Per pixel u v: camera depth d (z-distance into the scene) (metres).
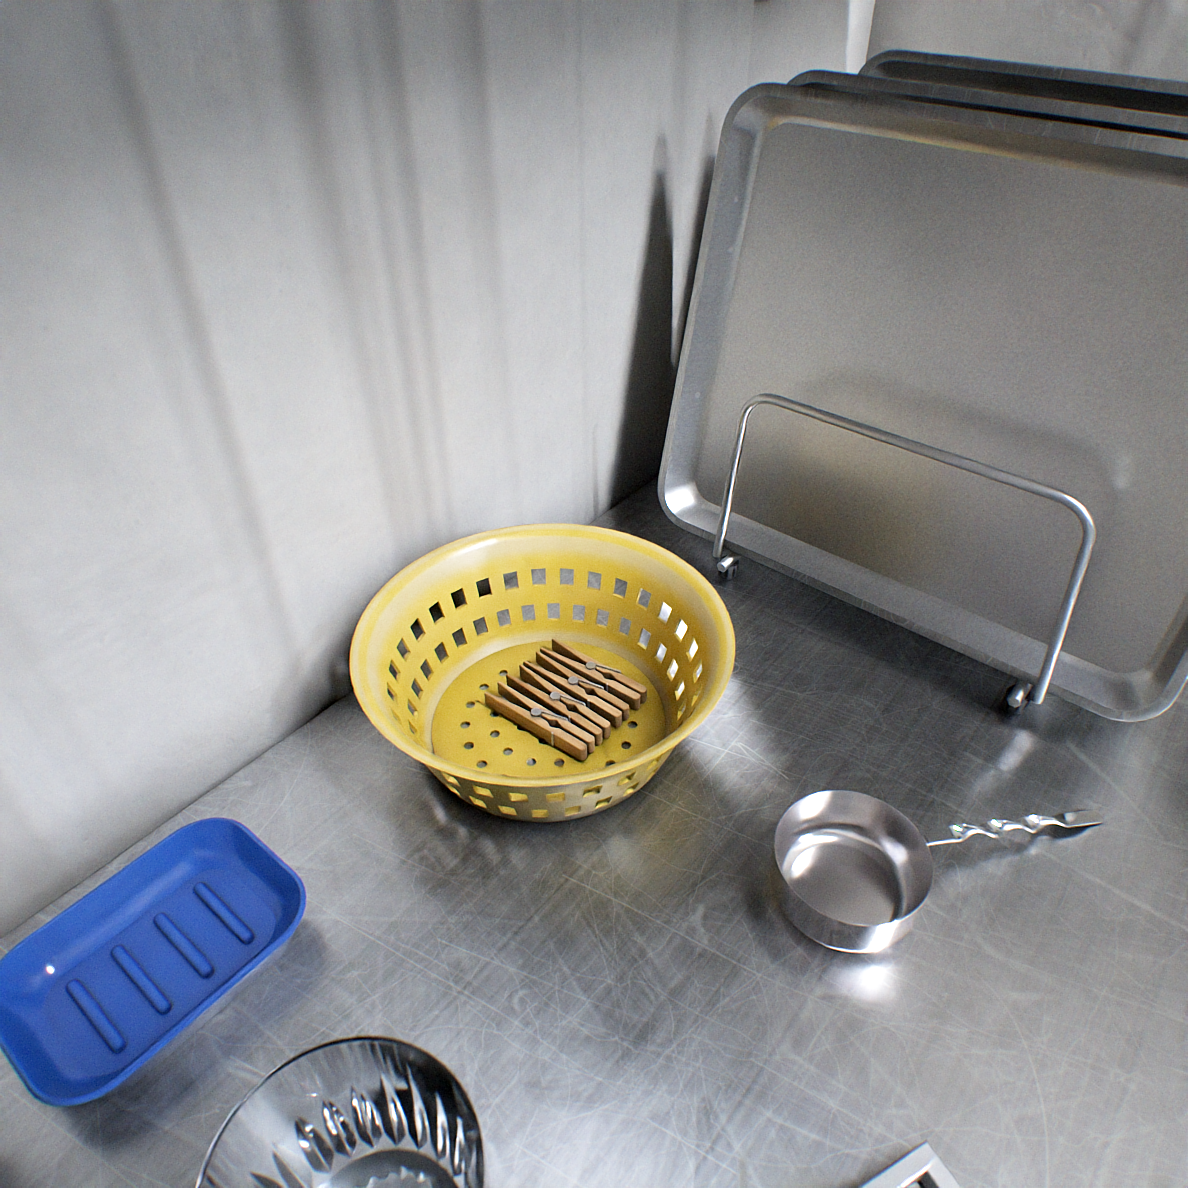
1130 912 0.408
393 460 0.482
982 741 0.491
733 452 0.547
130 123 0.312
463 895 0.417
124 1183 0.323
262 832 0.445
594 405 0.610
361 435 0.457
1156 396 0.434
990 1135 0.336
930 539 0.531
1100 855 0.433
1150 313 0.425
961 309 0.478
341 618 0.500
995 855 0.433
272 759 0.482
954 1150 0.332
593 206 0.525
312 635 0.487
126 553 0.379
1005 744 0.489
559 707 0.493
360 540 0.487
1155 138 0.386
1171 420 0.433
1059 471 0.473
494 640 0.544
